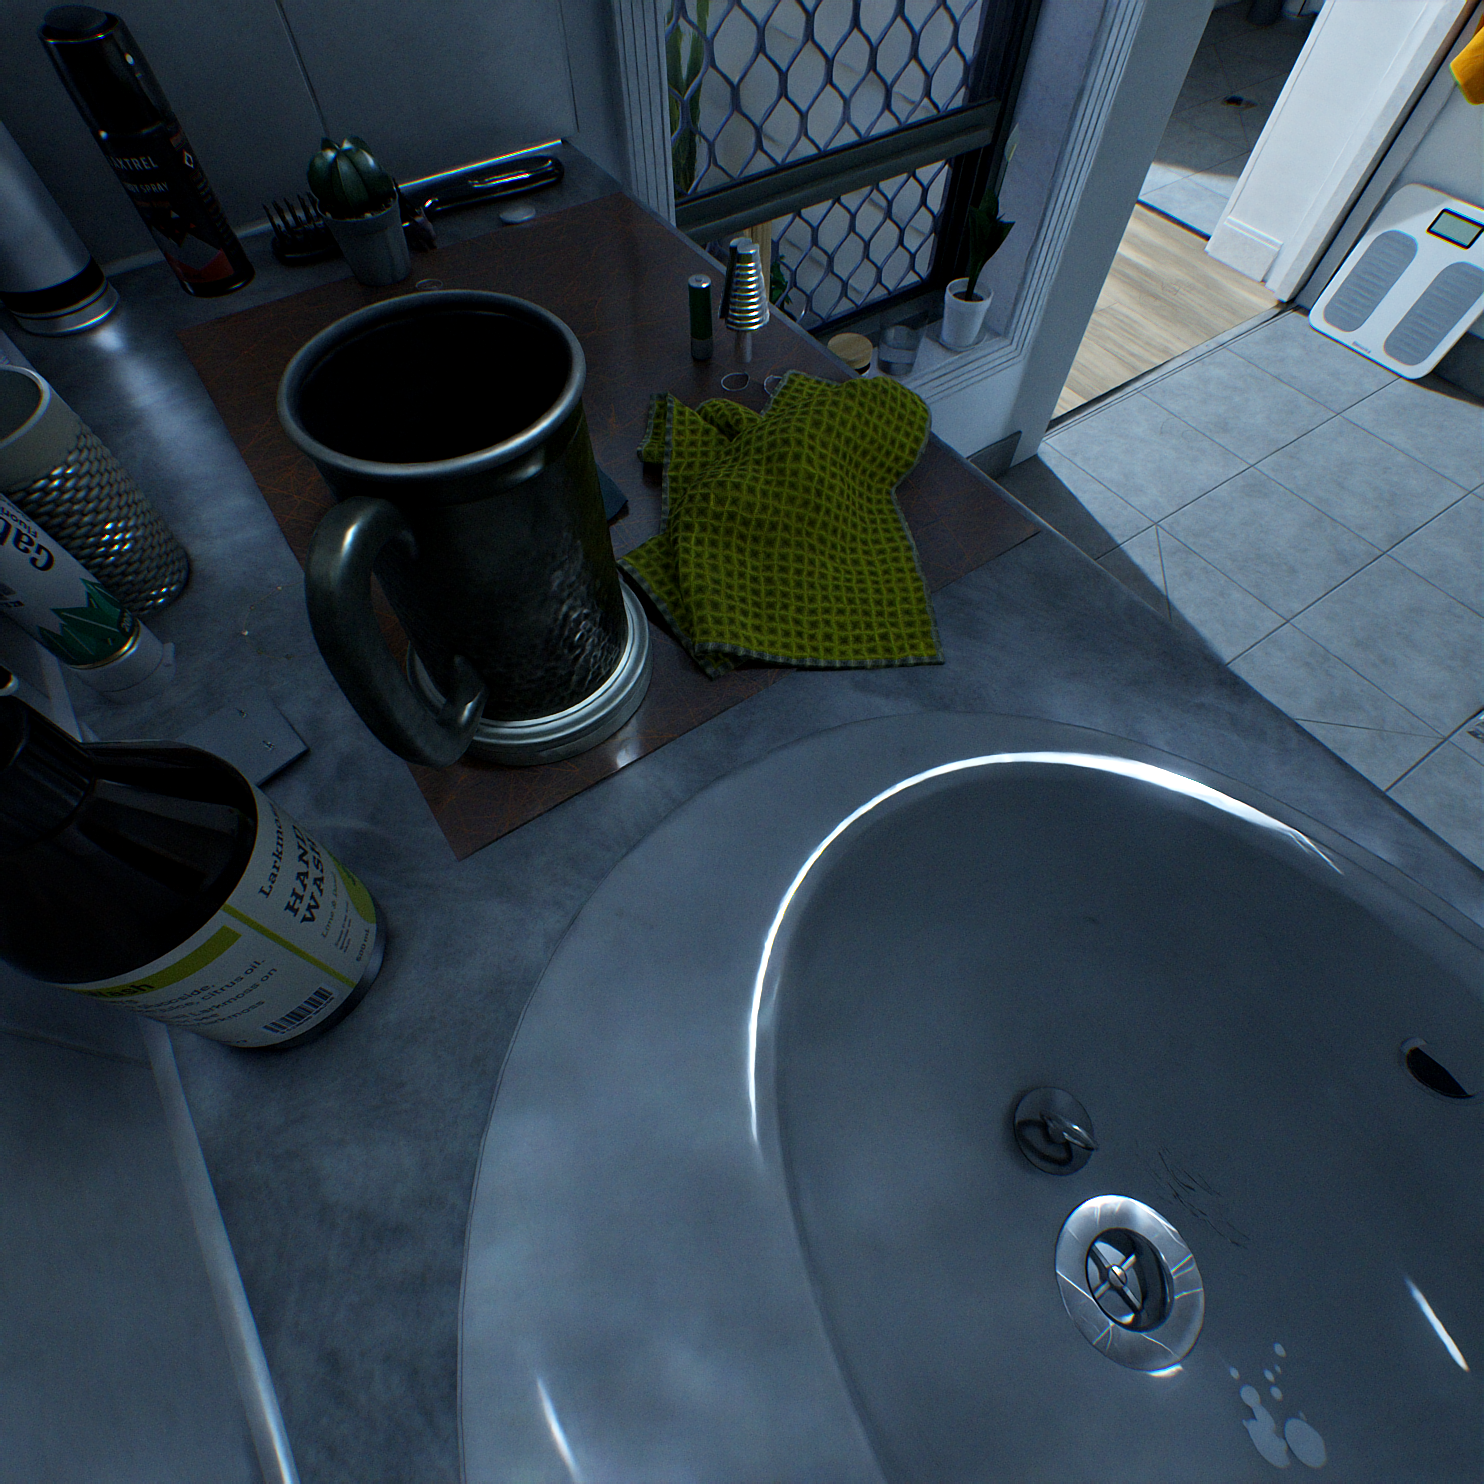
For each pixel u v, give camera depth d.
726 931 0.309
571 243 0.605
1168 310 1.922
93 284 0.541
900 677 0.393
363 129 0.612
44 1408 0.181
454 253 0.597
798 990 0.342
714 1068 0.283
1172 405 1.729
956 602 0.419
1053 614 0.414
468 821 0.348
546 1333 0.242
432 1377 0.249
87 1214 0.224
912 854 0.376
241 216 0.607
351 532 0.222
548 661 0.321
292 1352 0.252
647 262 0.590
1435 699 1.320
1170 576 1.464
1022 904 0.409
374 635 0.239
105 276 0.560
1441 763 1.255
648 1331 0.243
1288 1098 0.376
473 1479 0.227
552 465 0.258
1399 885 0.319
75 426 0.352
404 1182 0.277
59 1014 0.260
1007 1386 0.333
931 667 0.396
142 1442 0.200
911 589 0.415
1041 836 0.380
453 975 0.315
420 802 0.356
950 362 1.256
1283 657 1.366
